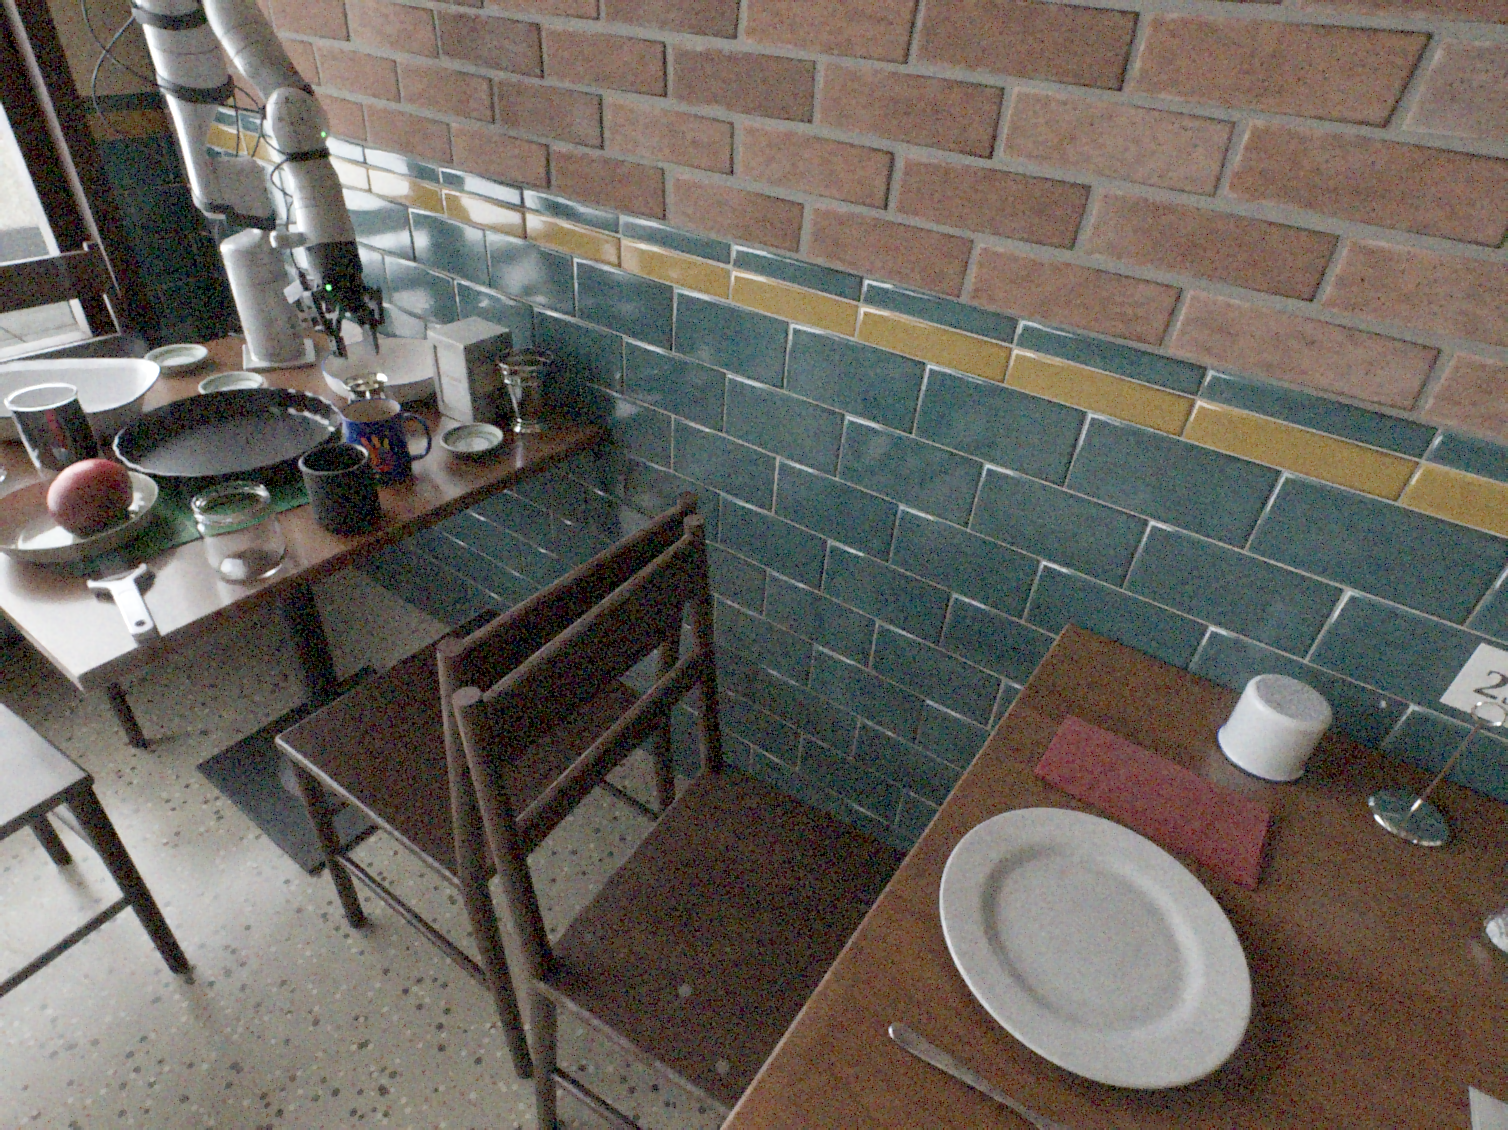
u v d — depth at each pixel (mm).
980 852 776
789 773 1589
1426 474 807
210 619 1006
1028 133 879
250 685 1949
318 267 1268
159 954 1434
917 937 725
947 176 945
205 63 1257
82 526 1077
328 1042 1338
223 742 1810
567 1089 1116
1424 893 792
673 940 1019
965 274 985
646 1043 922
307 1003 1384
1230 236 817
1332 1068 658
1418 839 837
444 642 824
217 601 1024
